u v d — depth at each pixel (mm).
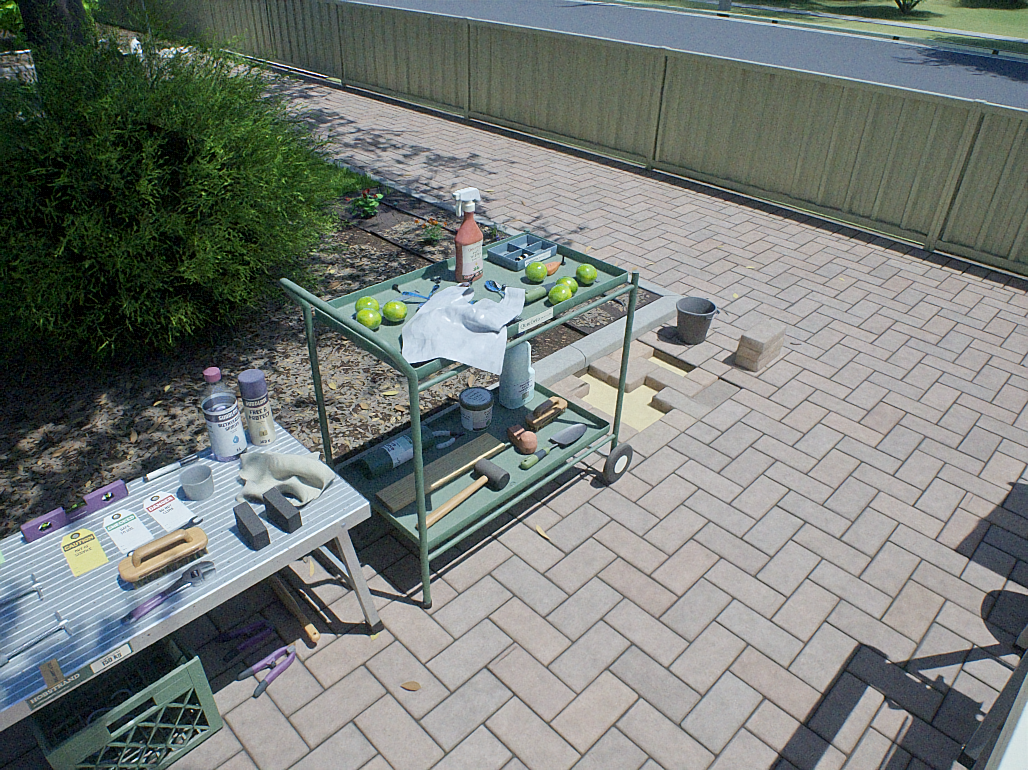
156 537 1580
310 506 1677
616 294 2090
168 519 1626
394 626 1999
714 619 2048
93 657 1319
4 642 1338
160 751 1665
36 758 1648
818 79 4489
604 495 2472
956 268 4197
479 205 4894
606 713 1792
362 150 5956
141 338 2884
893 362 3266
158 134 2823
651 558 2234
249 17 9139
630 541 2294
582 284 2114
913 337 3478
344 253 4050
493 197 5029
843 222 4824
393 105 7387
